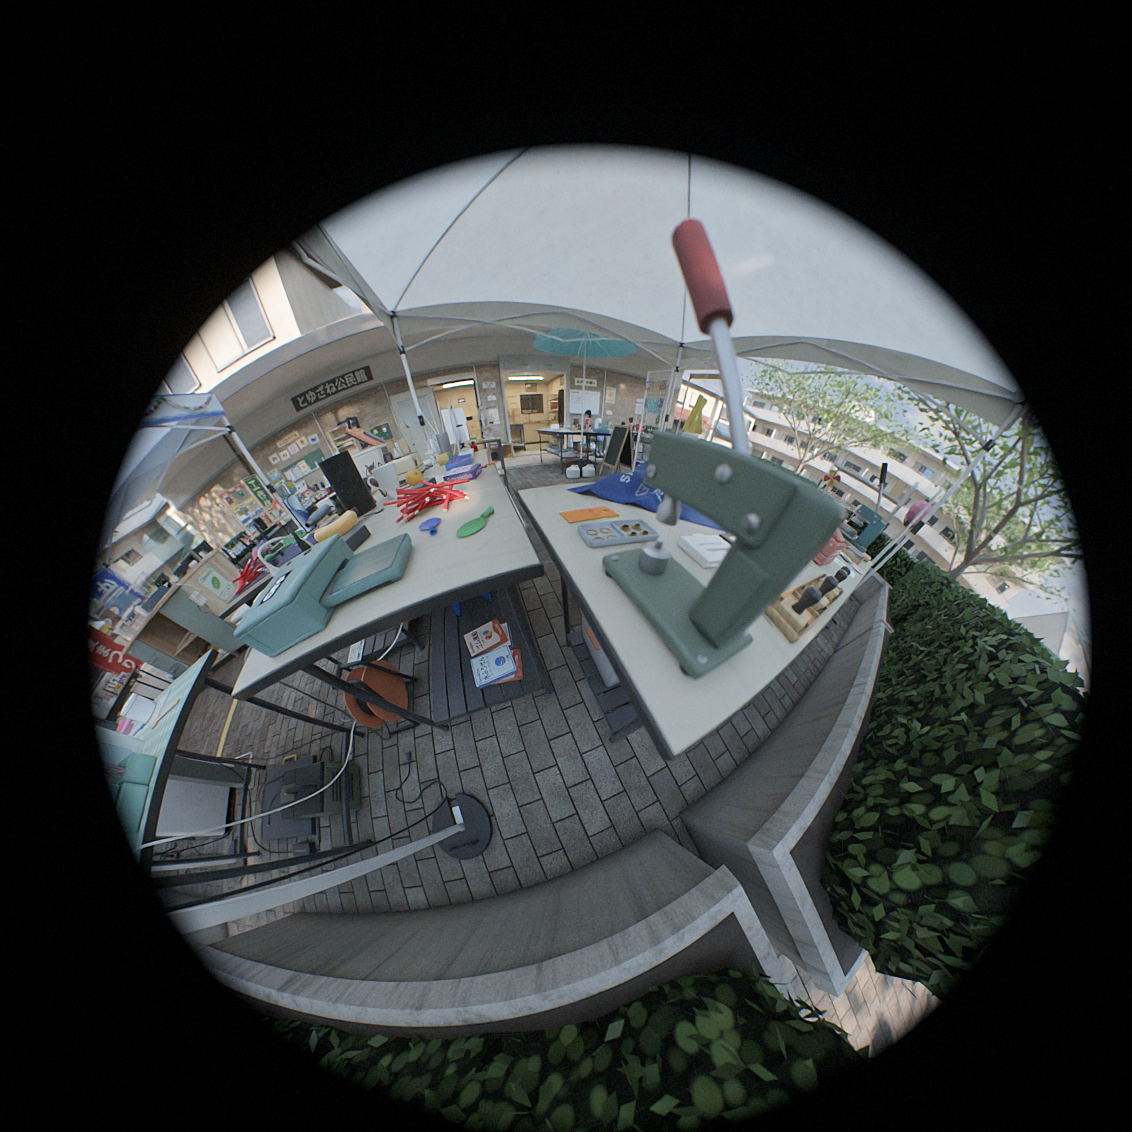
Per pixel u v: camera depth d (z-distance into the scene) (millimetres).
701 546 263
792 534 72
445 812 540
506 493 397
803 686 927
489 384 2559
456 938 216
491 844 519
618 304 628
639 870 381
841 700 507
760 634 197
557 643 1002
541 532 287
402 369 1548
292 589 119
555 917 281
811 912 131
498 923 277
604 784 673
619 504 368
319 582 160
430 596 203
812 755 399
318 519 417
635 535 275
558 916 283
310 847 297
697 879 264
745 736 775
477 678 691
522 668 786
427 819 528
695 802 624
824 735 431
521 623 435
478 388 2542
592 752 737
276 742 488
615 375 3123
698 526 343
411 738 688
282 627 123
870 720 349
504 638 793
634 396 3697
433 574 224
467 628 878
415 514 341
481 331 1503
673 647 164
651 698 152
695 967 117
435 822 513
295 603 122
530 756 713
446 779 624
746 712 839
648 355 2682
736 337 659
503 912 322
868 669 484
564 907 313
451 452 945
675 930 166
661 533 305
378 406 1848
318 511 416
